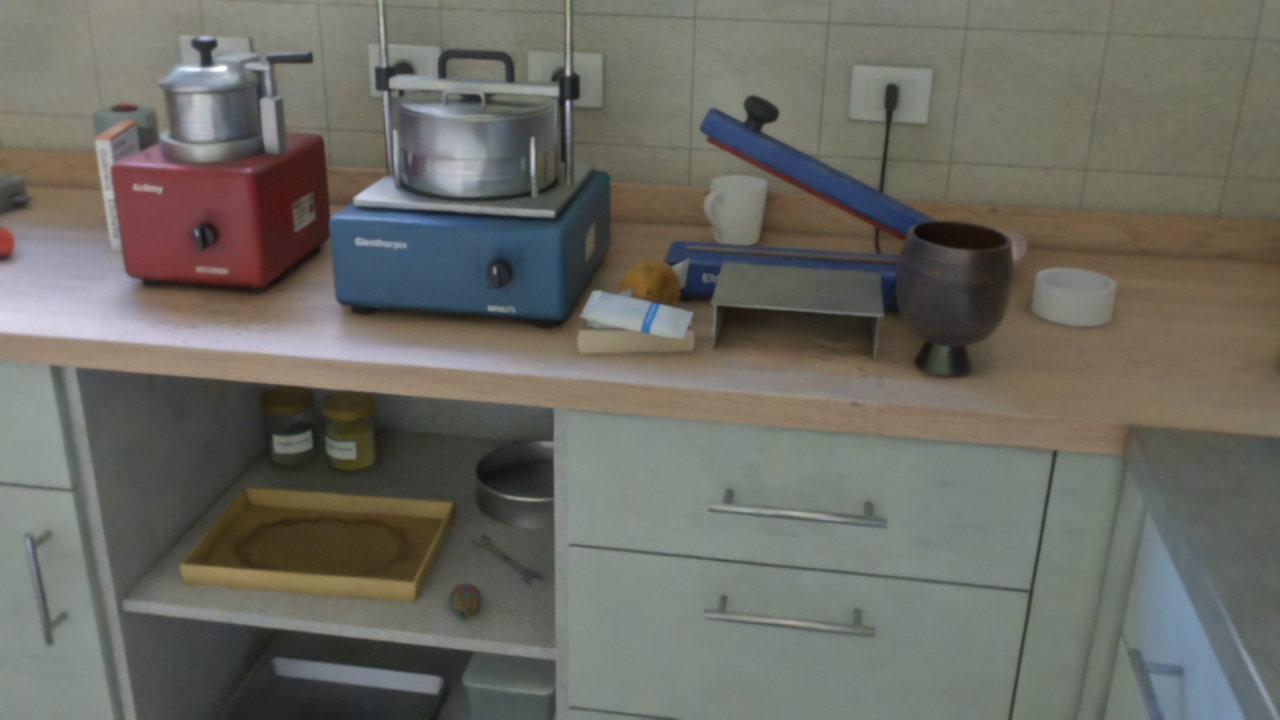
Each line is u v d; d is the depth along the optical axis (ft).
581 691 5.108
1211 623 3.236
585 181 5.471
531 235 4.768
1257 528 3.557
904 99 5.967
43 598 5.213
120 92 6.651
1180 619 3.696
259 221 5.103
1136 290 5.520
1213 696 3.364
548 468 6.689
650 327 4.596
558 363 4.612
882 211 5.041
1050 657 4.693
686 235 6.193
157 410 5.640
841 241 6.144
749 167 6.251
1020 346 4.858
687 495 4.671
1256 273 5.782
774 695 4.959
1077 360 4.732
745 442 4.546
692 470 4.627
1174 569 3.791
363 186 6.561
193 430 5.989
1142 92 5.809
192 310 5.068
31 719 5.682
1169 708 3.734
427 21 6.231
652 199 6.330
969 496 4.483
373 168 6.566
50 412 5.002
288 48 6.404
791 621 4.652
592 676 5.069
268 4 6.331
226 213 5.083
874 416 4.353
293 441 6.568
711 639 4.904
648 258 5.829
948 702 4.837
